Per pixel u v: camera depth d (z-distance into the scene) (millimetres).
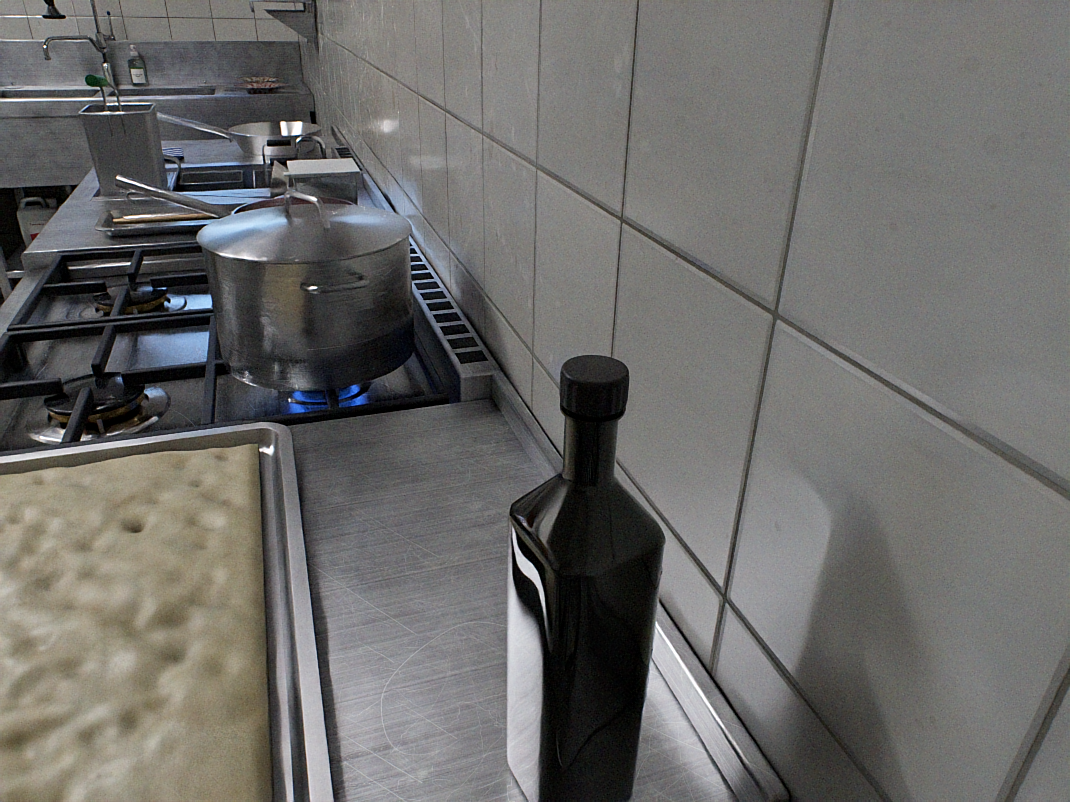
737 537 482
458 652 592
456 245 1124
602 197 609
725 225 449
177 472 761
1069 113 250
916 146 310
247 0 3812
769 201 406
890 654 364
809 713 433
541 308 791
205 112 3354
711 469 502
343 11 2029
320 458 831
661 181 515
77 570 629
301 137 2156
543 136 718
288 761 505
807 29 362
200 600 600
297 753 508
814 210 374
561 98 664
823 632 411
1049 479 274
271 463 818
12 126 3157
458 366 961
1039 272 267
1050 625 281
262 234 940
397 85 1412
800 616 429
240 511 701
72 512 689
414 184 1381
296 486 745
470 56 920
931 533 330
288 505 718
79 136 3248
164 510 701
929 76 300
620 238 588
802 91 371
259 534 683
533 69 720
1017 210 272
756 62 401
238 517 691
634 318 583
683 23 463
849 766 405
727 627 509
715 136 447
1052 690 284
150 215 1663
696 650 557
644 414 588
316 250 906
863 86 333
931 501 327
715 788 496
